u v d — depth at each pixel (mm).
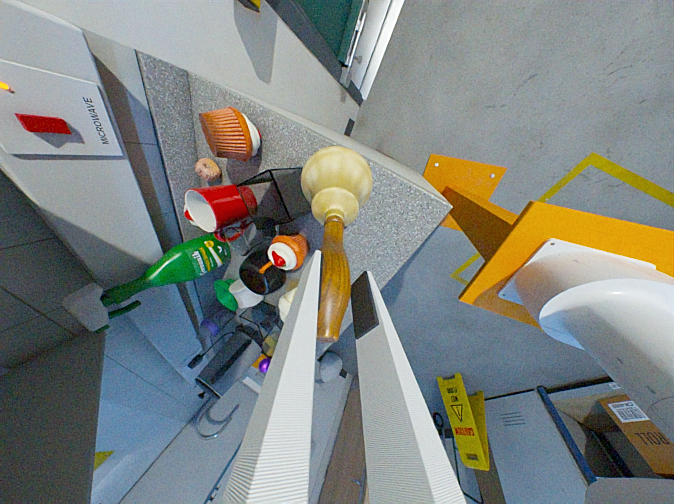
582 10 535
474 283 300
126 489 847
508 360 1333
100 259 262
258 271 350
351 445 1567
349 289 88
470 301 319
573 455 1027
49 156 176
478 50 665
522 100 684
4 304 221
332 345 2269
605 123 627
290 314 61
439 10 652
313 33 425
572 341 212
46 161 176
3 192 182
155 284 321
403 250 269
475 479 1682
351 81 721
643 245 194
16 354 255
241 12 285
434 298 1322
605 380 1105
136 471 843
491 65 671
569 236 218
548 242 227
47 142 169
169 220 366
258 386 1367
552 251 229
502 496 1426
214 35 272
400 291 1414
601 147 659
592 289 177
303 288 62
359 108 920
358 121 953
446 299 1285
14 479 201
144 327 400
